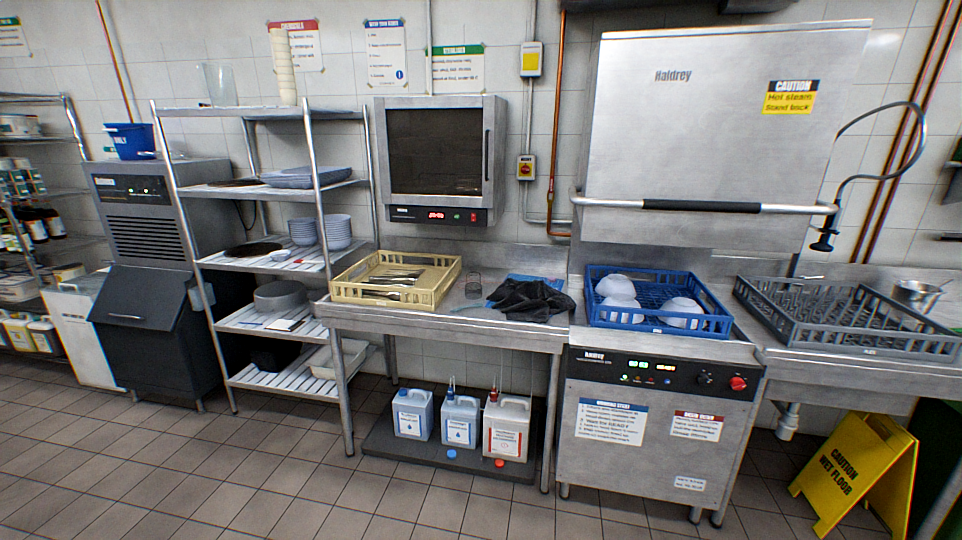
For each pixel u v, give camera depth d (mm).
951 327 1537
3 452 2063
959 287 1741
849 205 1758
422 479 1901
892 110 1610
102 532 1653
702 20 1644
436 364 2575
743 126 1109
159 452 2061
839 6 1535
